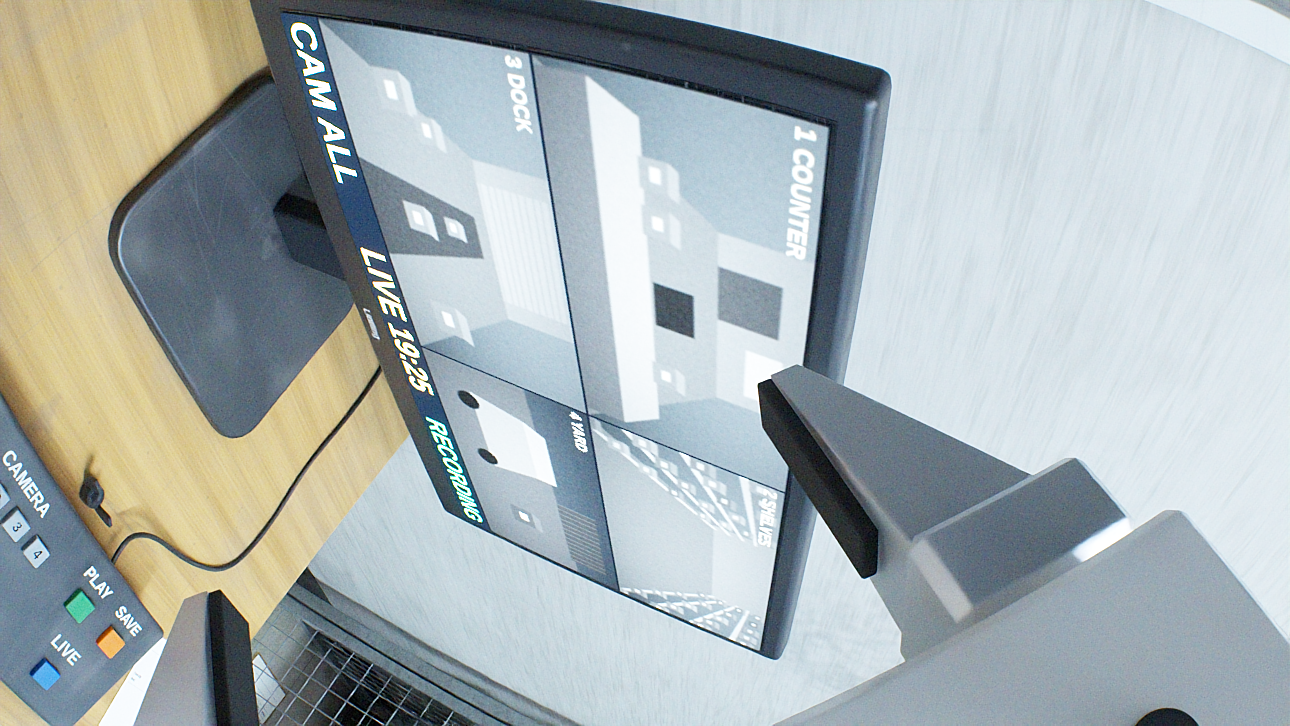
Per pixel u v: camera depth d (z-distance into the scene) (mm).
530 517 621
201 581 616
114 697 542
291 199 561
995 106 463
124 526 524
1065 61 422
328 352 689
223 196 510
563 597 1209
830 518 100
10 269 383
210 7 453
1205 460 546
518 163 355
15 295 392
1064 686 55
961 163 501
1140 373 531
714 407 417
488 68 322
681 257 352
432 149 373
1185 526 62
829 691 1047
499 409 521
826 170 287
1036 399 593
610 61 295
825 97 267
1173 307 486
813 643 978
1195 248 451
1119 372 540
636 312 392
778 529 473
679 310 377
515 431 532
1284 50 330
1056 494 82
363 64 351
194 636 93
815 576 879
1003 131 472
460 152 366
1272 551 561
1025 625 59
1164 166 430
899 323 609
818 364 362
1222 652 53
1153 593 58
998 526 80
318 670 2148
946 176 512
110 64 401
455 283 443
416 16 318
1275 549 559
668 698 1304
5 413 369
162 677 88
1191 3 346
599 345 424
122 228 441
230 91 498
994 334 574
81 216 422
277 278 586
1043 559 77
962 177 507
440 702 1631
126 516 524
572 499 565
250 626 689
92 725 521
